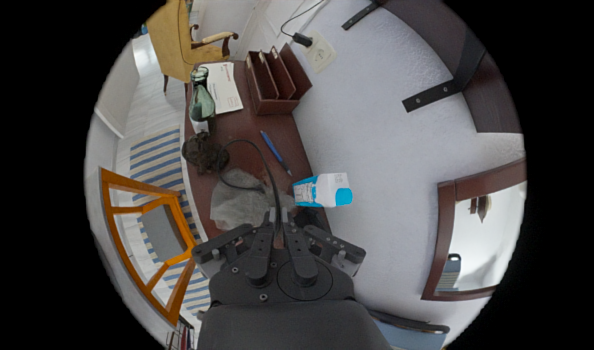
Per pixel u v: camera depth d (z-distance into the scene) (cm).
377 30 10.7
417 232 17.4
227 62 25.8
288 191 31.7
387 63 13.7
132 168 33.6
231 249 7.3
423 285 14.1
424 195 15.9
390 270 23.2
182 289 17.2
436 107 10.5
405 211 19.5
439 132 11.5
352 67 19.4
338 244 8.6
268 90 28.7
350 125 25.2
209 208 20.5
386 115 18.4
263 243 7.3
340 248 8.1
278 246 27.1
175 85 60.5
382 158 21.7
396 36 9.0
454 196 9.9
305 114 35.2
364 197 27.2
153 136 49.9
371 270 28.7
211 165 20.3
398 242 21.3
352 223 31.8
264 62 26.3
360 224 29.6
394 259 22.2
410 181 17.9
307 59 26.2
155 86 42.6
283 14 23.6
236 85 27.6
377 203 24.7
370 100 19.8
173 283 36.2
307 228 10.7
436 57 5.9
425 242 15.8
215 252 5.7
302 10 17.8
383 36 10.8
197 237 65.1
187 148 13.4
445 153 11.5
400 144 18.0
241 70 28.9
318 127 32.8
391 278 22.9
